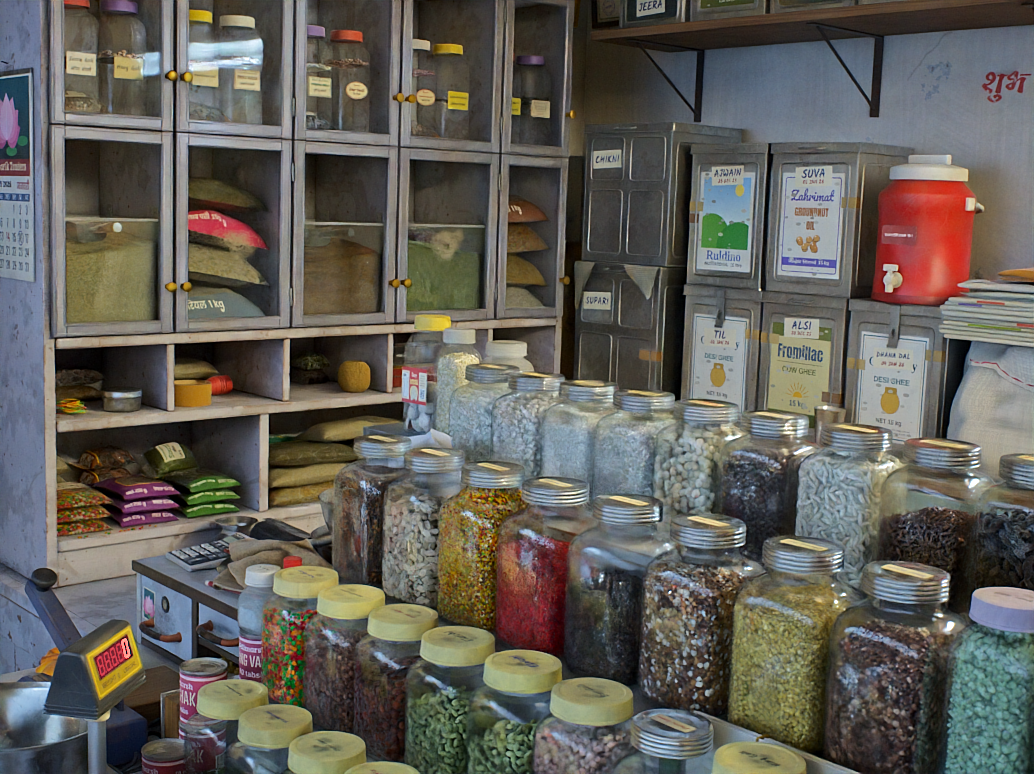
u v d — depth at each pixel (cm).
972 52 310.8
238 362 320.9
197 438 326.1
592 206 358.4
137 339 280.6
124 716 189.2
